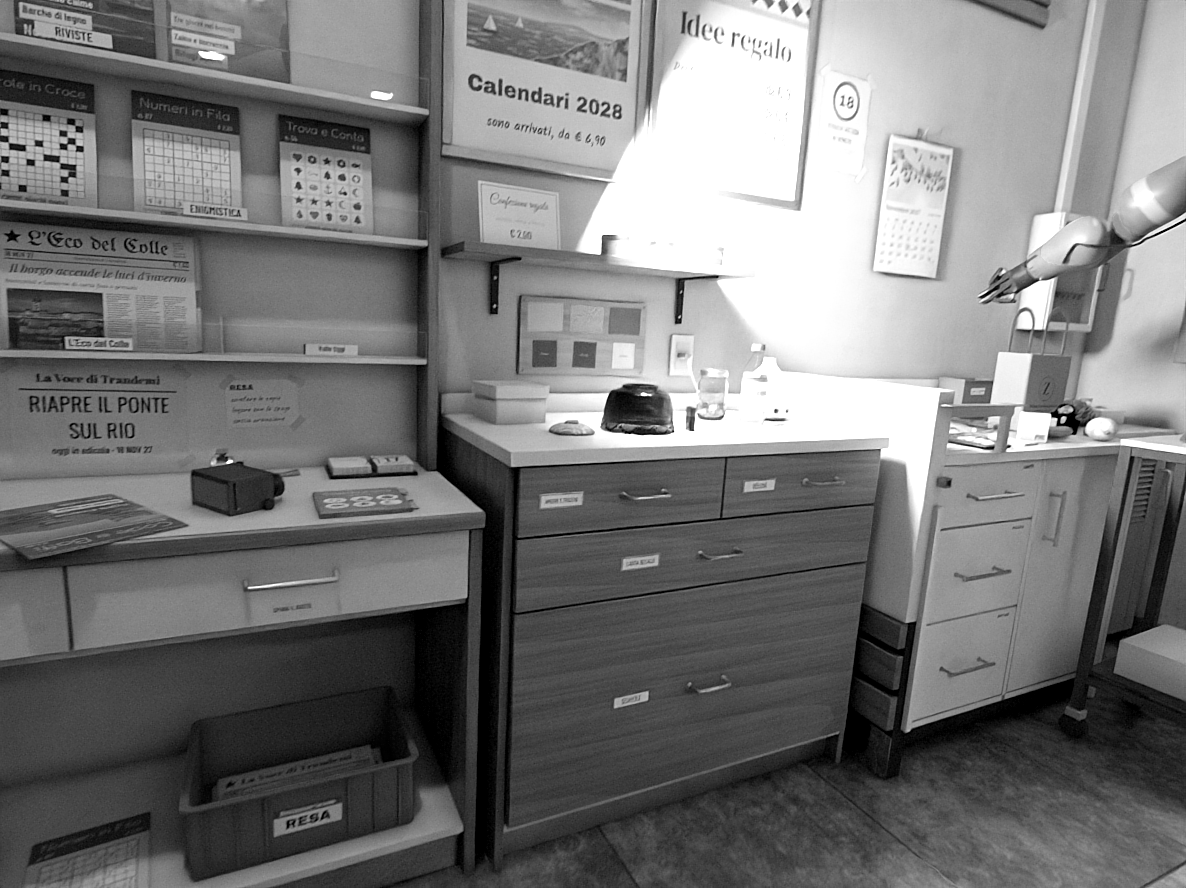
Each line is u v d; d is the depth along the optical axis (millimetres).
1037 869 1468
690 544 1429
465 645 1303
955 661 1837
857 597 1688
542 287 1731
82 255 1270
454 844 1395
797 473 1524
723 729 1570
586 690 1381
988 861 1484
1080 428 2422
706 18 1783
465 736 1325
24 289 1233
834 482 1534
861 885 1402
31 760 1412
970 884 1418
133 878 1187
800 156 1987
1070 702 1966
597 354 1822
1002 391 2197
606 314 1812
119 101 1278
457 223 1610
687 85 1795
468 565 1266
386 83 1469
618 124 1731
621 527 1346
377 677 1707
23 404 1298
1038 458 1808
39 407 1309
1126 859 1509
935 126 2214
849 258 2158
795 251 2060
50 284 1249
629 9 1689
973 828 1583
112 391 1356
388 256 1535
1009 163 2399
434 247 1472
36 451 1320
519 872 1394
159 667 1485
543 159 1664
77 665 1417
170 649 1488
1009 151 2387
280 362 1479
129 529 1038
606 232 1780
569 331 1774
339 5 1404
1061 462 1882
